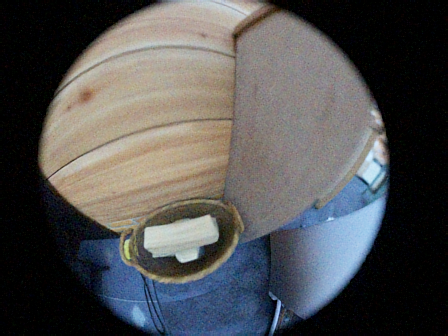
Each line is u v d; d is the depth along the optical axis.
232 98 0.208
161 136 0.199
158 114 0.165
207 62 0.126
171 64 0.106
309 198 0.097
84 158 0.106
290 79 0.070
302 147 0.098
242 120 0.209
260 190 0.216
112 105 0.099
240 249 0.396
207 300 0.174
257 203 0.237
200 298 0.181
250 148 0.215
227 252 0.206
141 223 0.254
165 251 0.203
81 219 0.132
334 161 0.056
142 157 0.205
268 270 0.270
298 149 0.105
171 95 0.151
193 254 0.225
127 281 0.153
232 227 0.328
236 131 0.248
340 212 0.372
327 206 0.485
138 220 0.347
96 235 0.220
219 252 0.294
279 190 0.158
